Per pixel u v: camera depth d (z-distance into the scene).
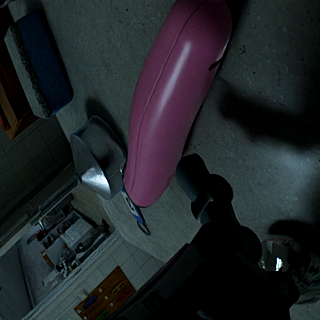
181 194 0.227
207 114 0.154
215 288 0.081
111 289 2.808
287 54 0.097
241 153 0.149
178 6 0.091
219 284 0.079
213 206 0.121
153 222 0.314
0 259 5.430
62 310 2.476
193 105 0.123
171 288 0.069
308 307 0.168
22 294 5.376
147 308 0.062
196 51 0.095
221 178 0.133
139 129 0.142
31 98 0.290
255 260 0.105
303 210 0.132
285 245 0.138
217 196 0.124
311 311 0.167
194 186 0.130
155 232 0.328
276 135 0.124
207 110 0.152
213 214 0.120
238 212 0.179
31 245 8.545
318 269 0.126
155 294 0.066
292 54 0.095
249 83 0.121
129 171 0.184
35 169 2.370
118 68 0.199
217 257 0.078
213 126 0.156
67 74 0.283
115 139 0.262
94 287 2.706
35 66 0.260
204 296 0.071
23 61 0.250
